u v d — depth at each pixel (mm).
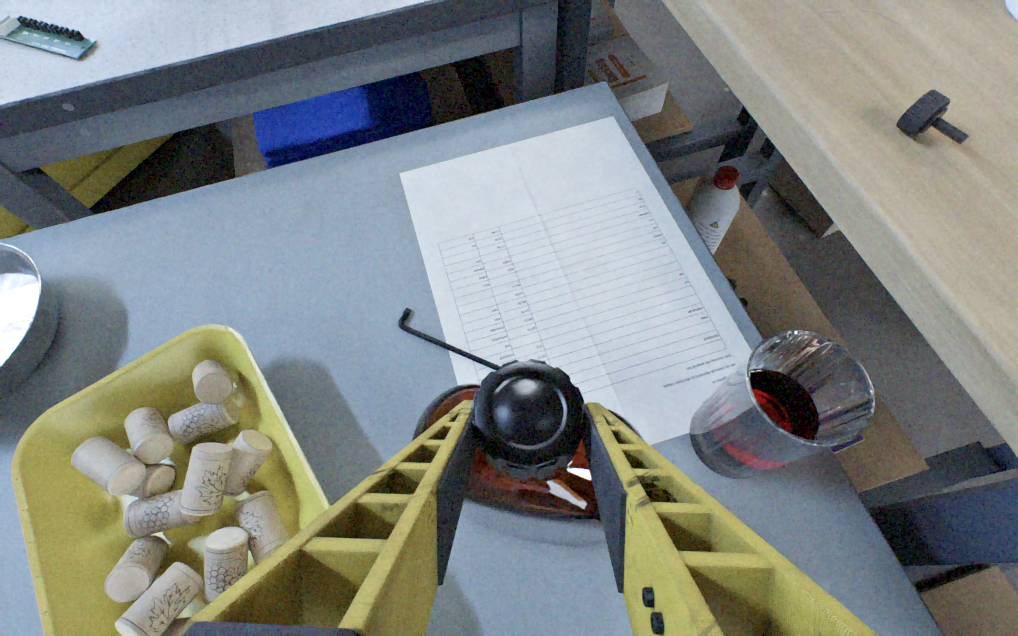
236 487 323
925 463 846
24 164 510
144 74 437
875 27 340
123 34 461
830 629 56
